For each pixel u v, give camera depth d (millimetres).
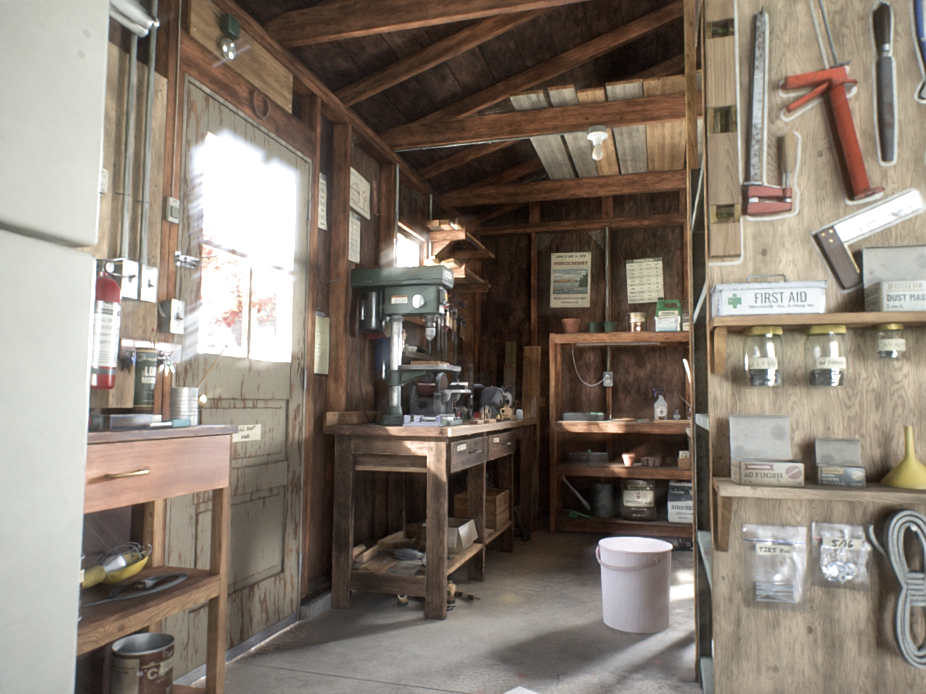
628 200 5518
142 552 1909
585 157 4509
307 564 2999
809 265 1412
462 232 4532
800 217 1424
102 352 1758
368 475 3841
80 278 948
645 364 5380
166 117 2180
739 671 1390
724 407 1438
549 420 5560
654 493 4913
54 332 906
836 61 1397
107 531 1865
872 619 1331
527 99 3655
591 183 4890
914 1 1395
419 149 3980
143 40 2206
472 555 3610
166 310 2132
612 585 2866
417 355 4153
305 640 2682
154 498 1650
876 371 1362
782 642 1372
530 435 4922
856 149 1355
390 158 3991
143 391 1920
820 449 1341
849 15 1428
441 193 5186
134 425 1659
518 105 3729
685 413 5266
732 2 1472
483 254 5118
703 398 2359
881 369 1360
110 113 1930
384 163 4042
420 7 2674
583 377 5509
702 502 2343
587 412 5182
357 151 3761
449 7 2638
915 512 1285
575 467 4944
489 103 3911
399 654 2542
